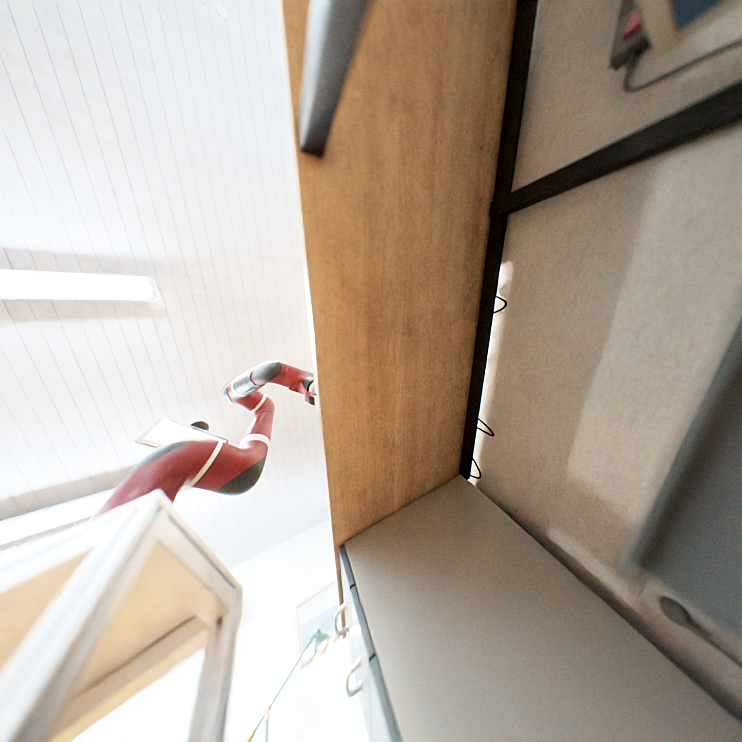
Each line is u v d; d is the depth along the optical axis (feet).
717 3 0.761
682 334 1.248
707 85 1.082
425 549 1.974
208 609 1.171
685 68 1.100
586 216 1.555
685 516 0.381
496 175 1.879
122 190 4.362
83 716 0.990
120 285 4.384
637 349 1.415
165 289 5.030
